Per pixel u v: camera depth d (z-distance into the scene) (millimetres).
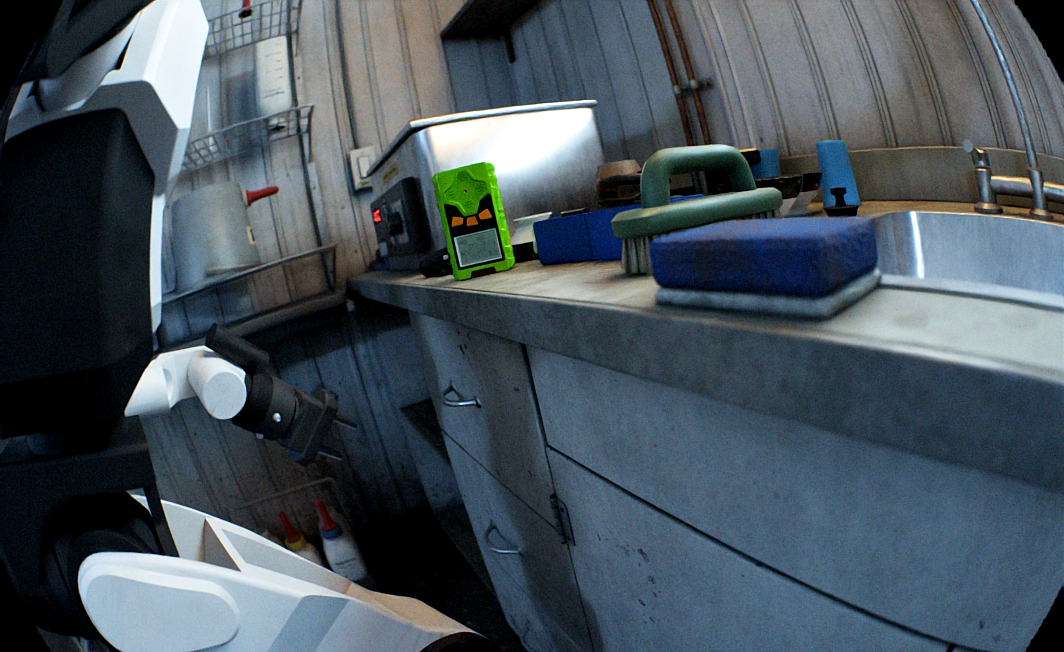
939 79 468
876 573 188
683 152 383
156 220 244
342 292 1164
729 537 296
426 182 797
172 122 206
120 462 221
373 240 1468
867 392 157
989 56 335
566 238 541
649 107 1099
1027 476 87
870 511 191
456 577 1428
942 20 392
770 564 264
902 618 168
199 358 568
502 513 755
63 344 168
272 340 1344
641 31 1020
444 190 582
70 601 151
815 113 731
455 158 801
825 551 222
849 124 676
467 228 593
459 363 704
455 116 795
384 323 1486
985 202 384
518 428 574
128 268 212
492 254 601
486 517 859
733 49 828
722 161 400
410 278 827
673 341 255
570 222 530
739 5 757
